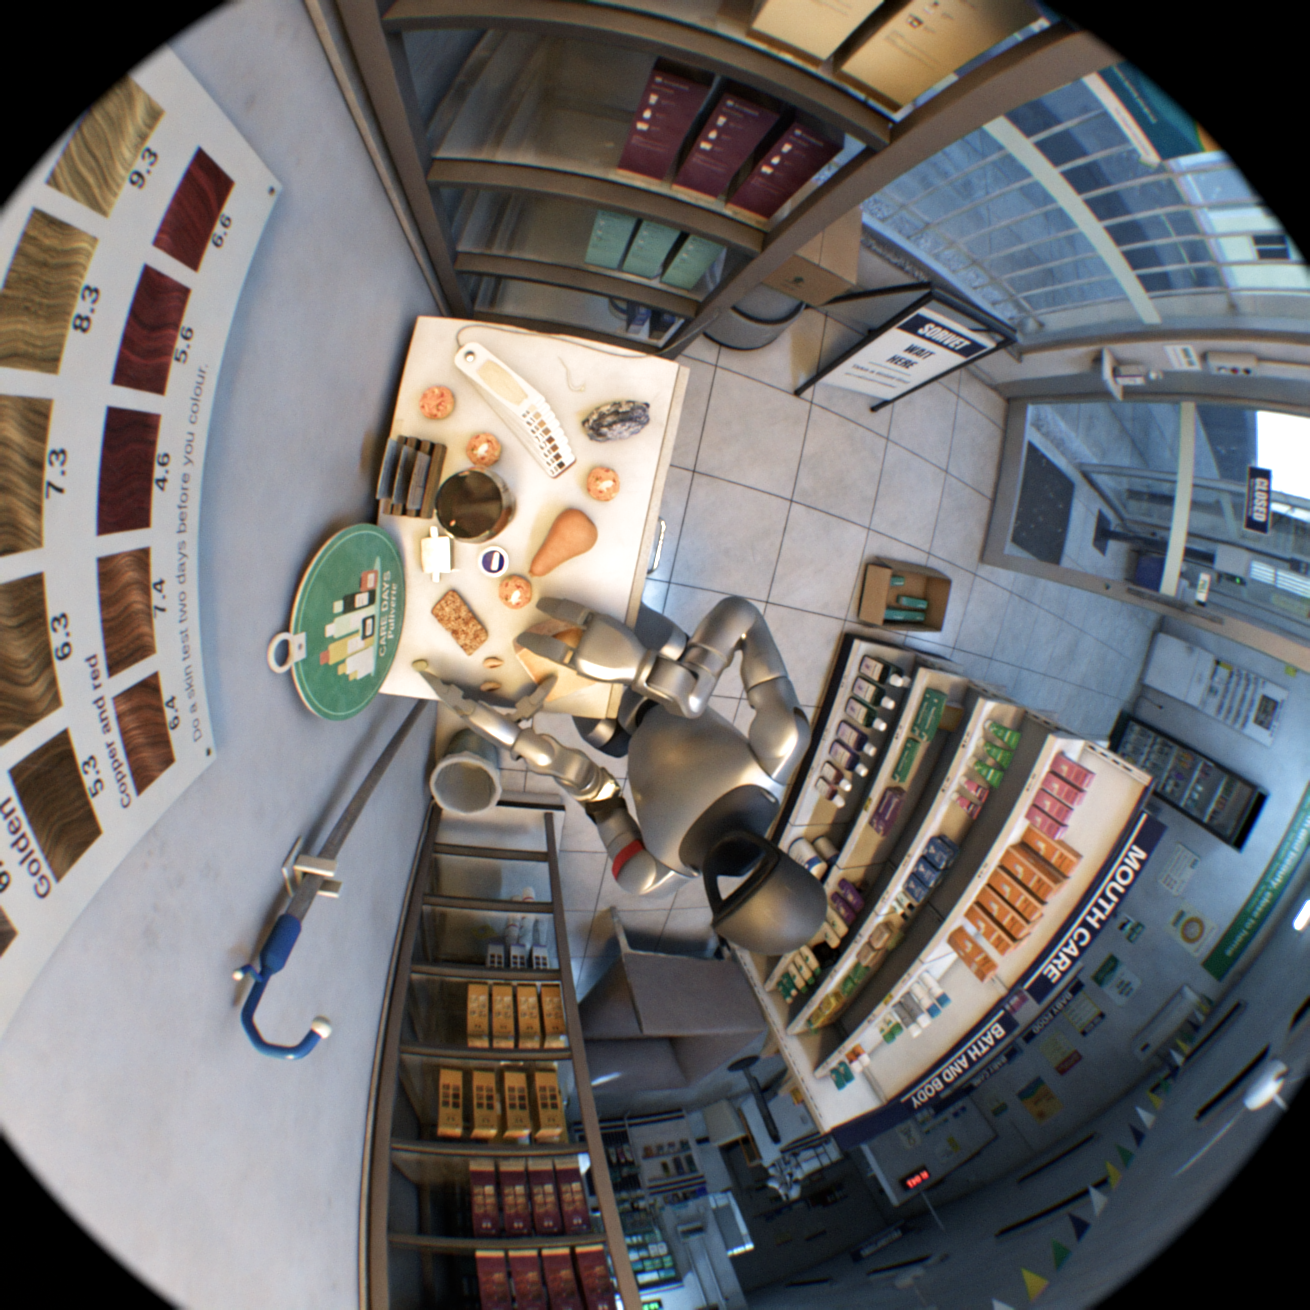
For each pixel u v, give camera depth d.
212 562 0.254
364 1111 0.511
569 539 0.612
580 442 0.626
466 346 0.522
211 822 0.269
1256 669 1.697
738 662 1.789
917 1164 2.774
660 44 0.112
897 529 1.745
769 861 0.445
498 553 0.645
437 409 0.527
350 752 0.658
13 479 0.060
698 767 0.603
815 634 1.825
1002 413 1.658
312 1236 0.176
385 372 0.505
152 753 0.194
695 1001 1.690
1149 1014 1.906
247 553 0.303
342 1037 0.504
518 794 1.753
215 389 0.193
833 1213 3.741
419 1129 0.868
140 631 0.178
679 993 1.704
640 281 0.553
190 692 0.239
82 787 0.126
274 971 0.305
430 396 0.515
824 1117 1.260
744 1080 3.596
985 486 1.775
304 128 0.118
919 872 1.334
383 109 0.155
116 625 0.155
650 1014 1.537
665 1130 3.328
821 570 1.732
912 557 1.809
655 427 0.640
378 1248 0.268
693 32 0.106
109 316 0.079
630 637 0.592
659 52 0.120
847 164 0.211
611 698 0.780
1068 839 0.995
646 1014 1.531
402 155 0.225
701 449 1.477
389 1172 0.428
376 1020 0.709
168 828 0.210
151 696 0.193
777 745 0.562
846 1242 3.114
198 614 0.241
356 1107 0.480
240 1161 0.152
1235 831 1.516
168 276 0.103
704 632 0.640
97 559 0.131
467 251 0.481
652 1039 1.910
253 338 0.214
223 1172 0.124
